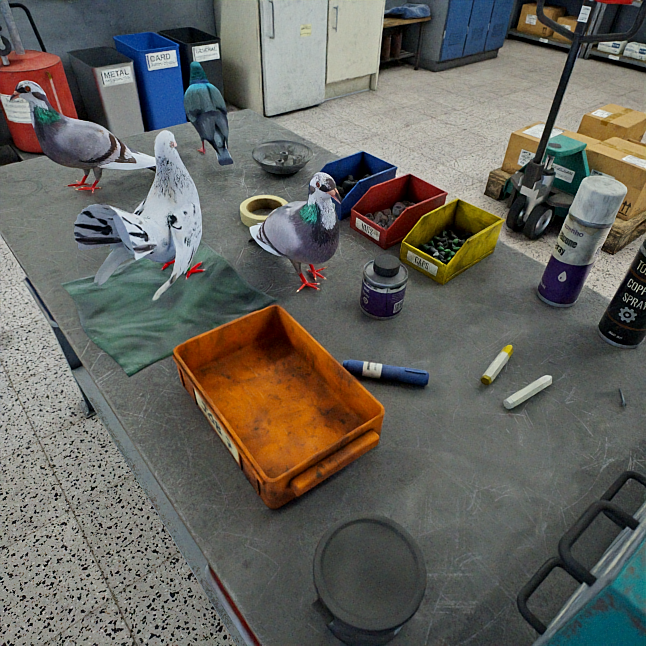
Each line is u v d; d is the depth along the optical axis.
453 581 0.521
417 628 0.487
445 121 3.837
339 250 0.973
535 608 0.504
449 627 0.489
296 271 0.876
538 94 4.400
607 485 0.610
